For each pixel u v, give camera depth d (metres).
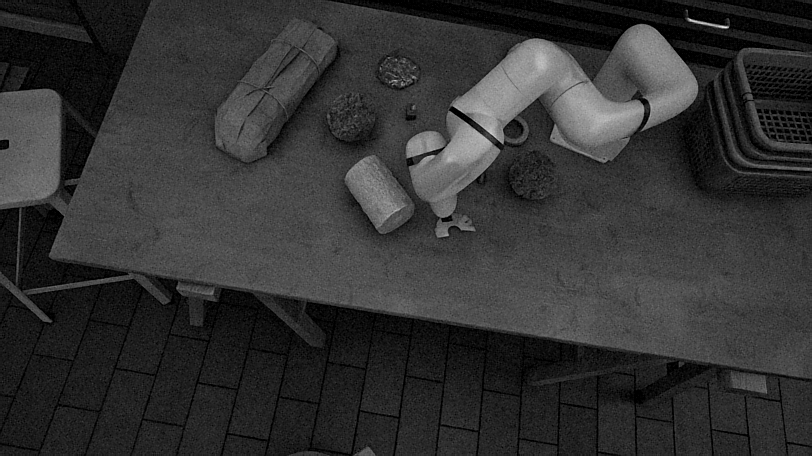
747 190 1.142
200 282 0.994
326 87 1.173
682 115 1.235
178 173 1.064
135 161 1.065
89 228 1.006
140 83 1.133
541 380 1.629
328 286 1.007
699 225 1.130
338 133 1.087
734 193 1.160
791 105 1.153
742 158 1.013
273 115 1.060
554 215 1.107
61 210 1.175
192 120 1.112
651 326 1.037
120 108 1.107
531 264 1.062
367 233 1.054
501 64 0.827
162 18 1.201
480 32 1.272
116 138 1.080
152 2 1.215
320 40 1.127
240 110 1.043
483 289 1.033
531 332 1.010
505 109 0.834
